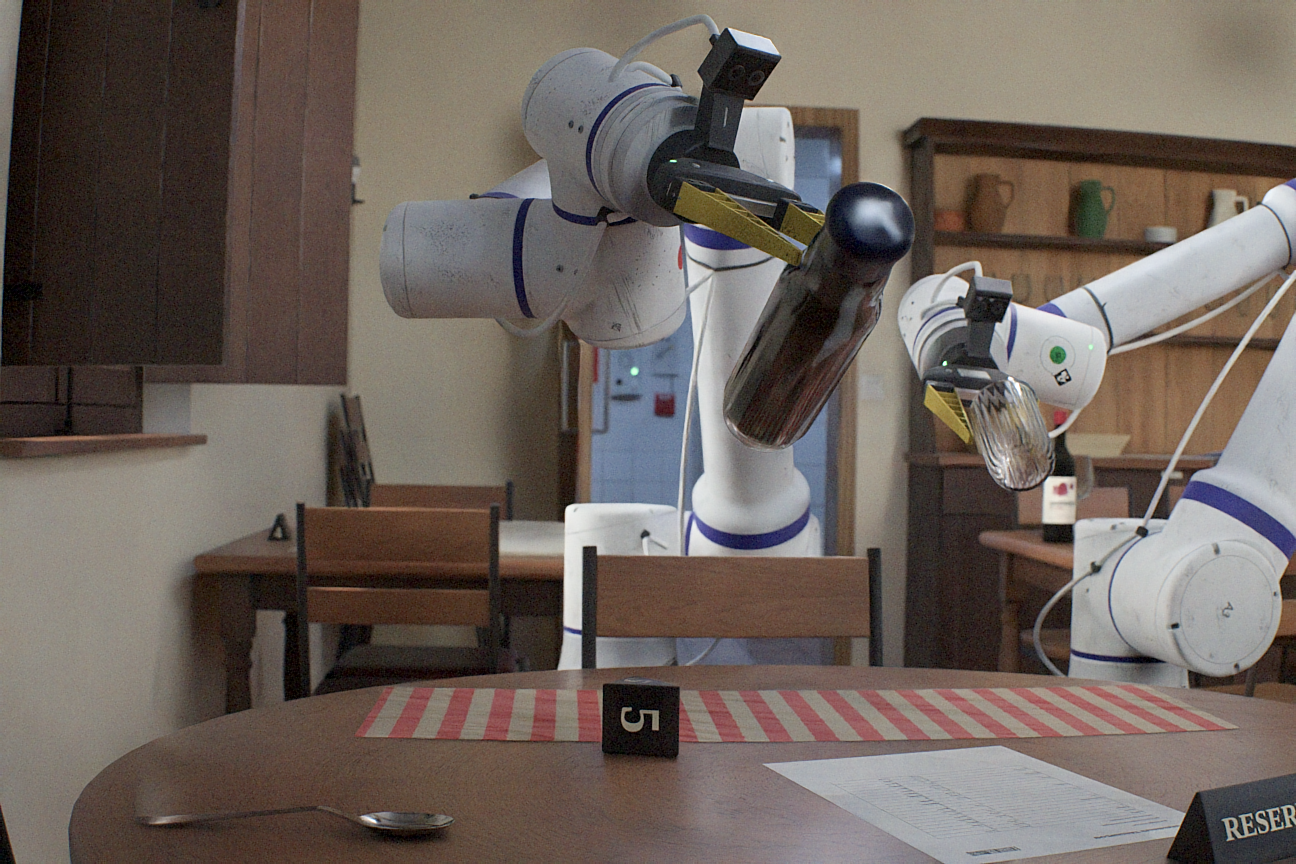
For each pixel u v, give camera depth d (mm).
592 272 1222
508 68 5425
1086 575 1894
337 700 1379
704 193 997
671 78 1176
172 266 1896
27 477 2010
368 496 3704
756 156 1728
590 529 2100
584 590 1807
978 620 5041
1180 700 1407
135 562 2582
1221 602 1673
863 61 5493
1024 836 934
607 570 1814
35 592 2044
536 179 1431
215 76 1880
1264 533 1684
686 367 10509
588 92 1141
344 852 884
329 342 3016
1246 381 5566
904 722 1316
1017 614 3752
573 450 5449
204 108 1884
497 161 5429
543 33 5429
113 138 1918
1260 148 5272
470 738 1226
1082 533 1930
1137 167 5529
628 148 1087
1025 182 5506
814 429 7601
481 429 5442
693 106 1098
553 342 5450
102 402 2696
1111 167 5523
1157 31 5553
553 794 1047
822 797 1047
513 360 5444
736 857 895
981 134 5234
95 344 1926
